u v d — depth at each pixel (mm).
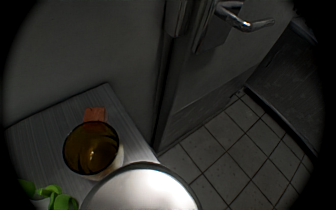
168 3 288
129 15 273
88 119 272
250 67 902
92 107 315
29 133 262
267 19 311
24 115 279
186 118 840
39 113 289
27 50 202
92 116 276
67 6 197
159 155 1133
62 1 187
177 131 956
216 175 1095
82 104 316
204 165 1130
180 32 306
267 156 1230
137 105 551
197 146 1213
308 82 1016
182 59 384
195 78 495
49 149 253
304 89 1065
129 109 537
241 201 1000
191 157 1154
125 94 455
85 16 226
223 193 1024
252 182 1088
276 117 1501
